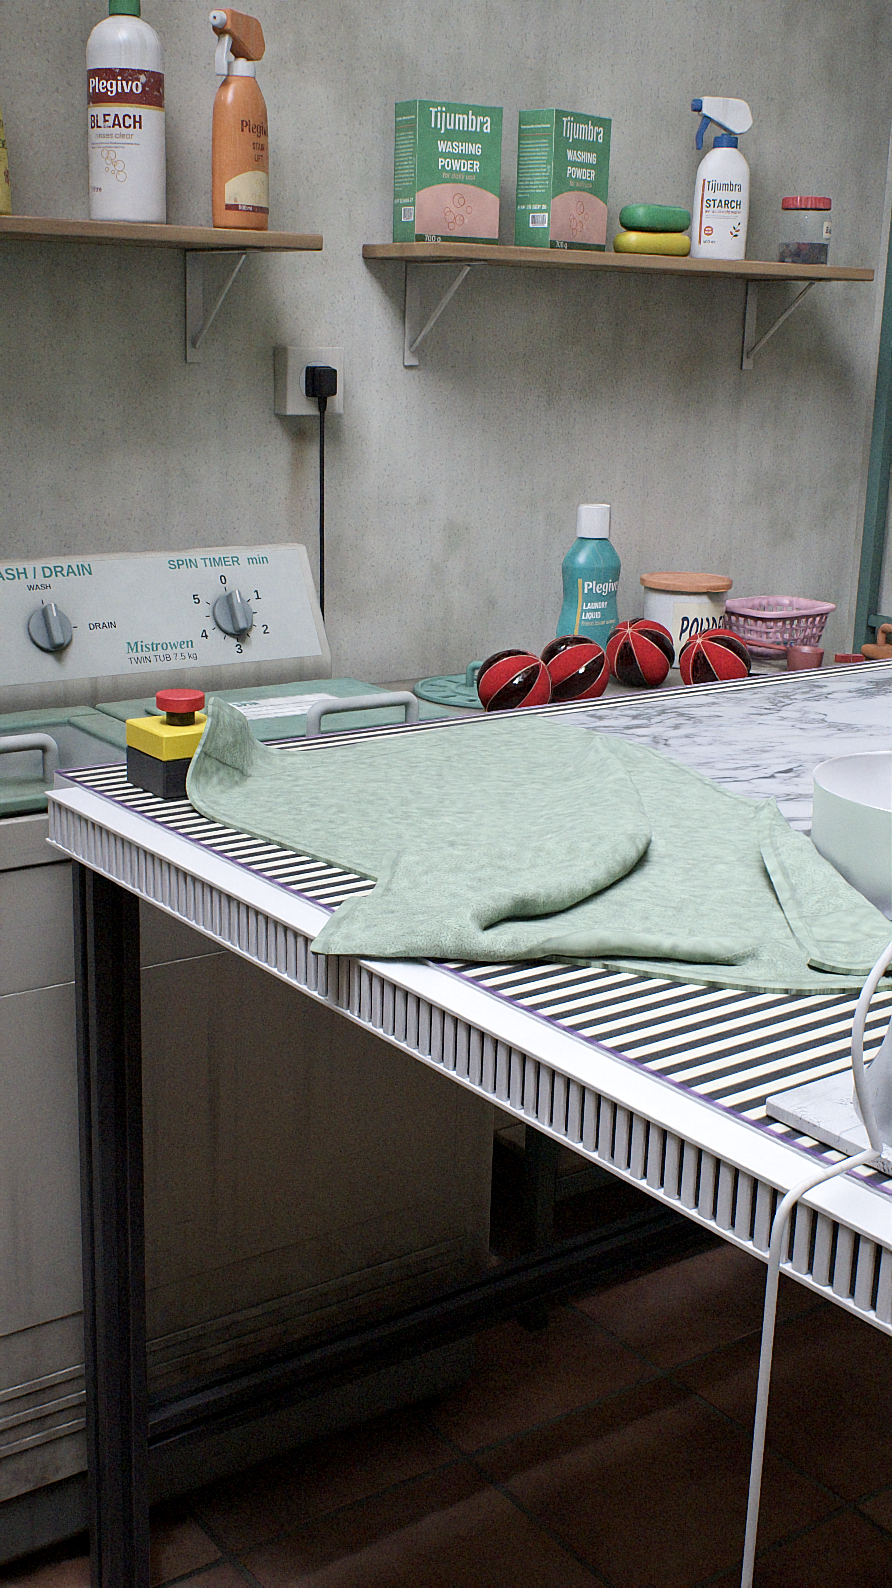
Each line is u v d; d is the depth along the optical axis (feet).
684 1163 2.881
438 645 8.061
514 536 8.176
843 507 9.428
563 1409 6.810
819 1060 3.144
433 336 7.671
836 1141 2.791
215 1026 5.644
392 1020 3.546
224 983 5.627
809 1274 2.701
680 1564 5.976
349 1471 6.407
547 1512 6.220
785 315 8.518
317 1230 6.081
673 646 8.330
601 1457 6.530
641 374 8.404
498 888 3.919
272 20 6.908
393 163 7.365
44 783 5.256
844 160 8.865
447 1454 6.521
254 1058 5.762
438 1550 6.010
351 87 7.173
